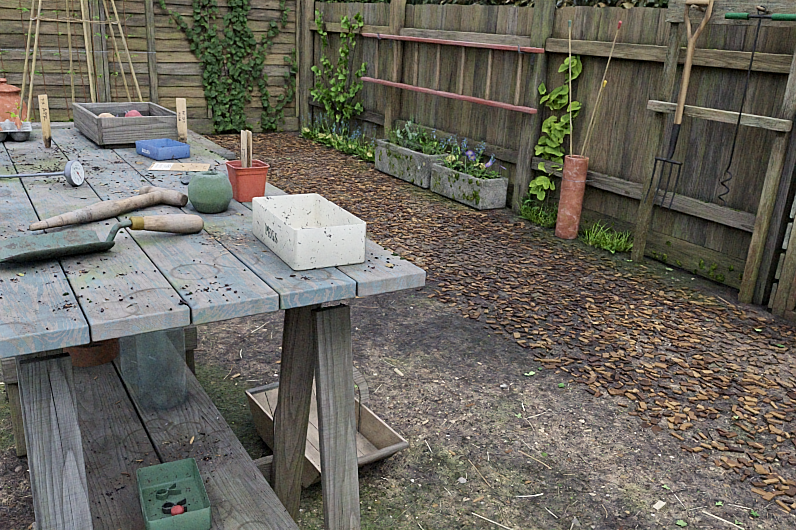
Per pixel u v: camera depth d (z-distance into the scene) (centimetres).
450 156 487.9
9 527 156.8
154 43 600.4
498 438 201.8
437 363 244.1
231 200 131.7
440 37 499.6
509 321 284.7
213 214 121.9
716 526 170.9
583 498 177.4
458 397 222.4
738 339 279.1
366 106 611.8
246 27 653.8
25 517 160.0
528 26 431.0
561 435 205.0
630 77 372.1
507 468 188.8
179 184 141.4
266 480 139.7
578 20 397.0
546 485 182.0
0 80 503.5
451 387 228.0
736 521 172.5
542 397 226.1
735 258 333.7
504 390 228.3
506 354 254.1
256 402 191.6
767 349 272.9
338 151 626.7
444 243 381.4
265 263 99.5
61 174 134.8
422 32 517.4
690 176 348.9
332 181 509.6
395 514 168.1
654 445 202.7
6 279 88.3
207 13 632.0
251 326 264.8
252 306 87.3
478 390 226.7
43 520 92.4
